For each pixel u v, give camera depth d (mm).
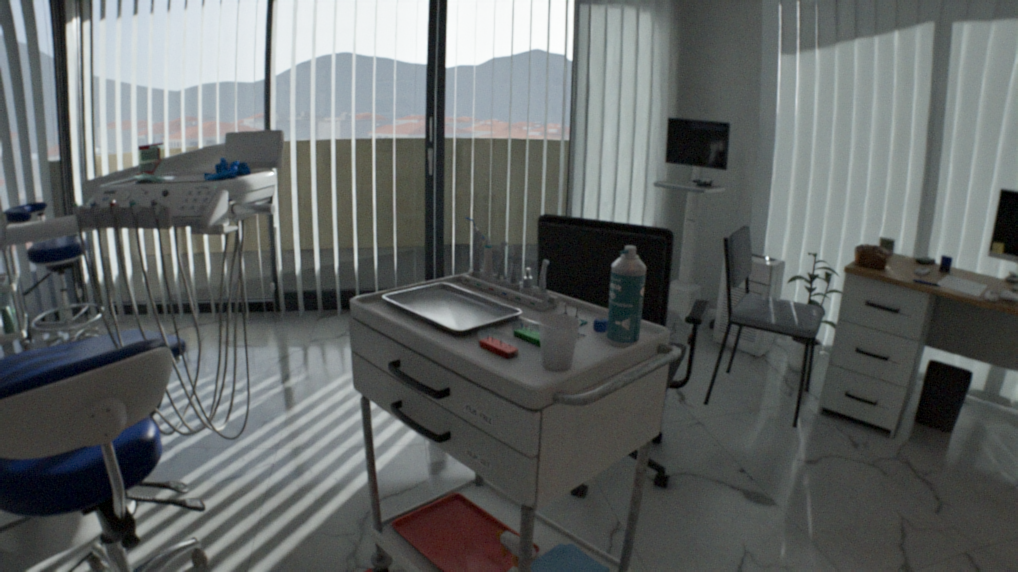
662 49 3602
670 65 3777
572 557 1352
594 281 1773
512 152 5700
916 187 2644
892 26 2532
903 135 2640
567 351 979
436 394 1029
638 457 1225
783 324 2395
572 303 1318
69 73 2853
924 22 2404
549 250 1808
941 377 2237
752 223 3468
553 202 5921
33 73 2797
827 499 1884
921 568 1457
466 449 1041
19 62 2773
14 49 2725
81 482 926
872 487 1918
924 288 2039
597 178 3753
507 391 927
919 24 2429
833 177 3016
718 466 2158
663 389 1174
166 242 5253
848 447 2222
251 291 4171
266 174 1690
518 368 998
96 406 827
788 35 3016
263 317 3636
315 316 3697
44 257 2414
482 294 1395
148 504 1721
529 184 5823
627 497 1984
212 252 5387
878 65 2661
